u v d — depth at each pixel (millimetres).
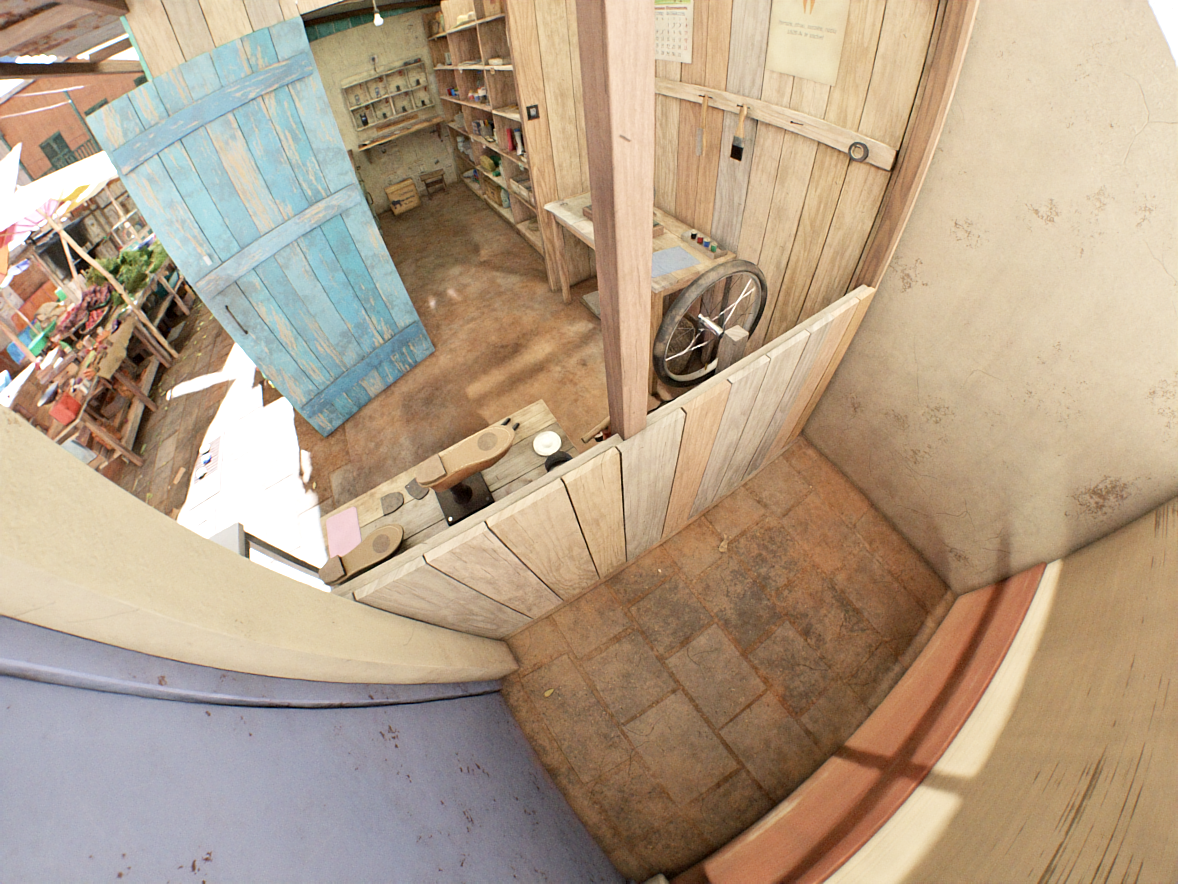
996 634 837
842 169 1040
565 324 2506
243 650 290
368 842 286
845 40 768
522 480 1162
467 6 2303
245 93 863
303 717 374
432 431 2023
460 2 2248
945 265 934
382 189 3820
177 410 2209
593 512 922
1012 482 956
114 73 755
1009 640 753
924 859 342
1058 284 639
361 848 268
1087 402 652
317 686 434
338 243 1564
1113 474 605
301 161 1218
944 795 470
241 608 304
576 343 2392
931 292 1018
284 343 1564
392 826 349
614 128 342
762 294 1201
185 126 747
